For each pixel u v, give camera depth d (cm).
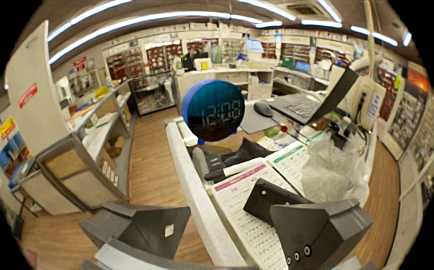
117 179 120.8
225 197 23.0
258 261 13.2
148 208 6.6
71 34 83.2
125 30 230.2
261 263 12.8
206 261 69.3
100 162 99.8
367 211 63.7
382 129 140.8
